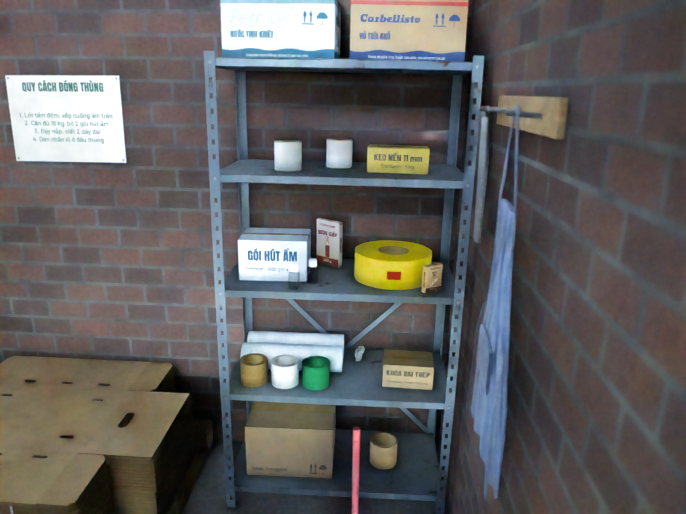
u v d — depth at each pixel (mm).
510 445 1400
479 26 2004
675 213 675
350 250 2449
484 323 1390
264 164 2170
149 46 2241
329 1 1799
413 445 2565
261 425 2280
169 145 2354
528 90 1345
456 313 2003
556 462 1062
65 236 2496
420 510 2327
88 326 2622
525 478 1259
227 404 2160
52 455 1937
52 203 2454
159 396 2337
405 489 2276
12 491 1754
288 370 2175
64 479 1819
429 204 2372
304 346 2322
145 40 2234
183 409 2277
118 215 2455
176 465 2216
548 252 1159
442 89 2234
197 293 2544
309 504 2349
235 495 2391
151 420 2165
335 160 2087
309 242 2209
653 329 719
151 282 2540
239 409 2711
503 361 1193
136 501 2008
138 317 2595
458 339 2032
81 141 2362
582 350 957
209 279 2521
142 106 2312
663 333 693
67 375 2485
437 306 2475
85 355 2668
